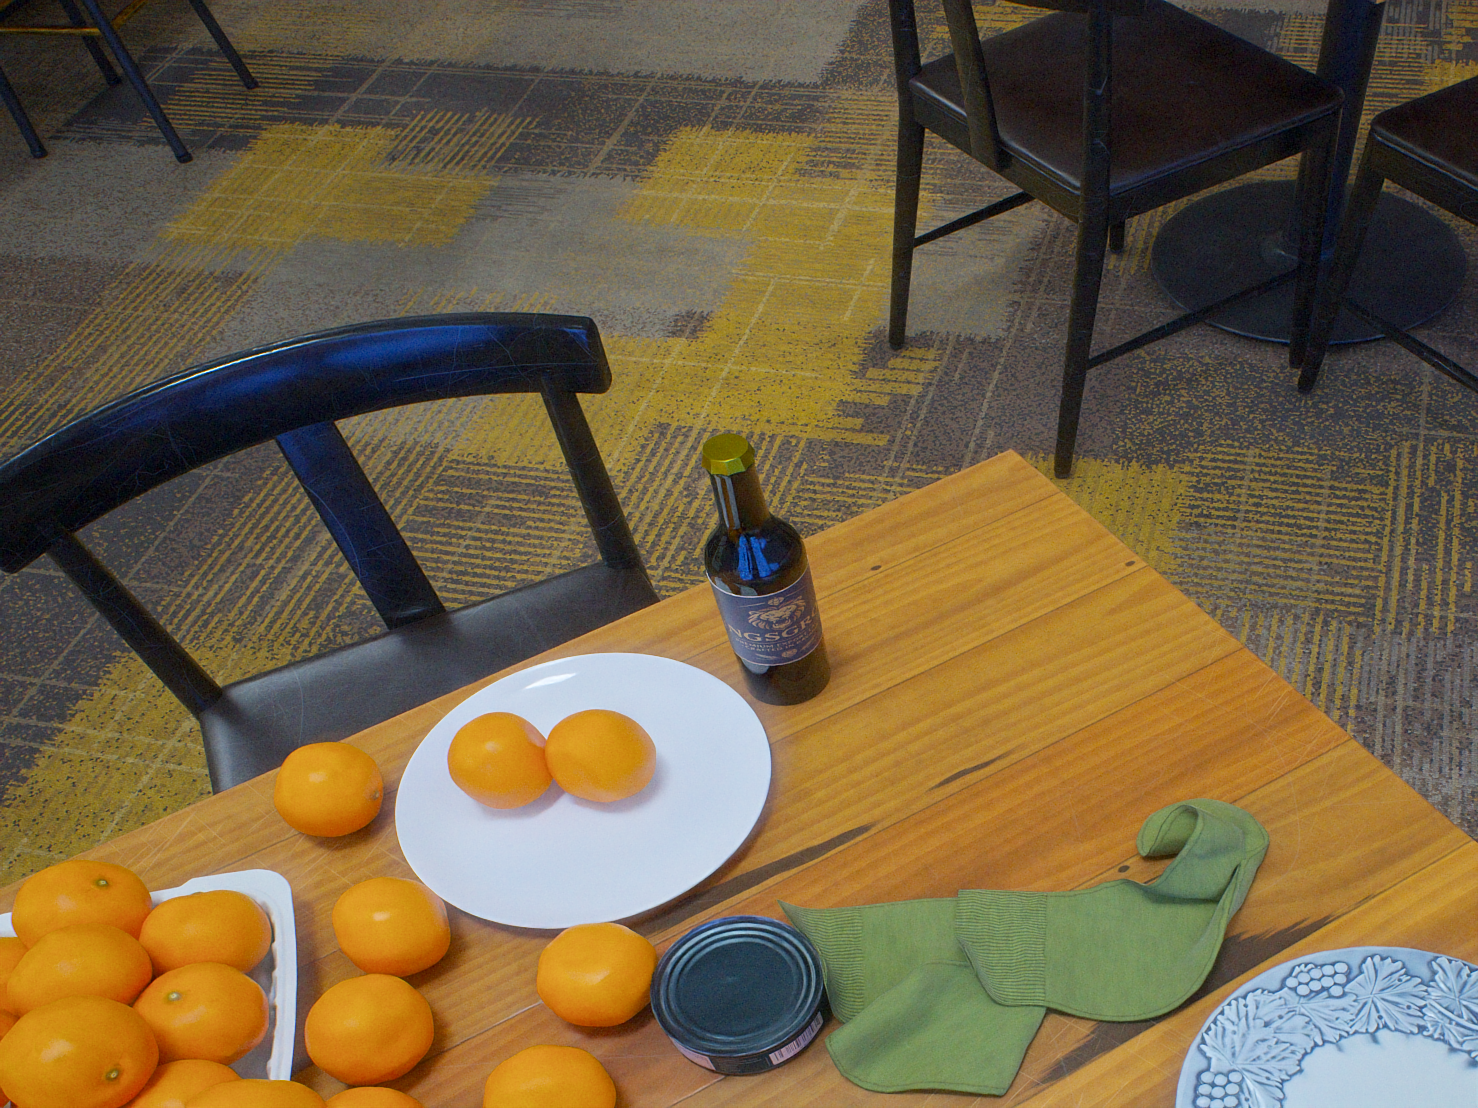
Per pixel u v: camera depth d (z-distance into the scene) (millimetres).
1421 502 1929
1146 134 1689
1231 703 812
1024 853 757
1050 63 1803
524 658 1226
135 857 786
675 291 2319
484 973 730
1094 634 850
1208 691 818
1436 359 1820
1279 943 716
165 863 783
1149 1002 694
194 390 1052
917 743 806
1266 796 771
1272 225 2298
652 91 2722
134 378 2253
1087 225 1670
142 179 2623
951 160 2517
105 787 1747
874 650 851
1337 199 2133
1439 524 1902
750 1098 680
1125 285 2264
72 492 1033
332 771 747
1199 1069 661
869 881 751
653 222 2446
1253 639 1795
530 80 2774
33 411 2214
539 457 2083
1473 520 1903
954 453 2040
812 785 792
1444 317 2172
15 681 1864
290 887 769
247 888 729
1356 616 1809
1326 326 1958
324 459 1136
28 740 1800
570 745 740
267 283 2395
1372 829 755
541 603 1267
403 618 1268
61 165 2670
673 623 873
